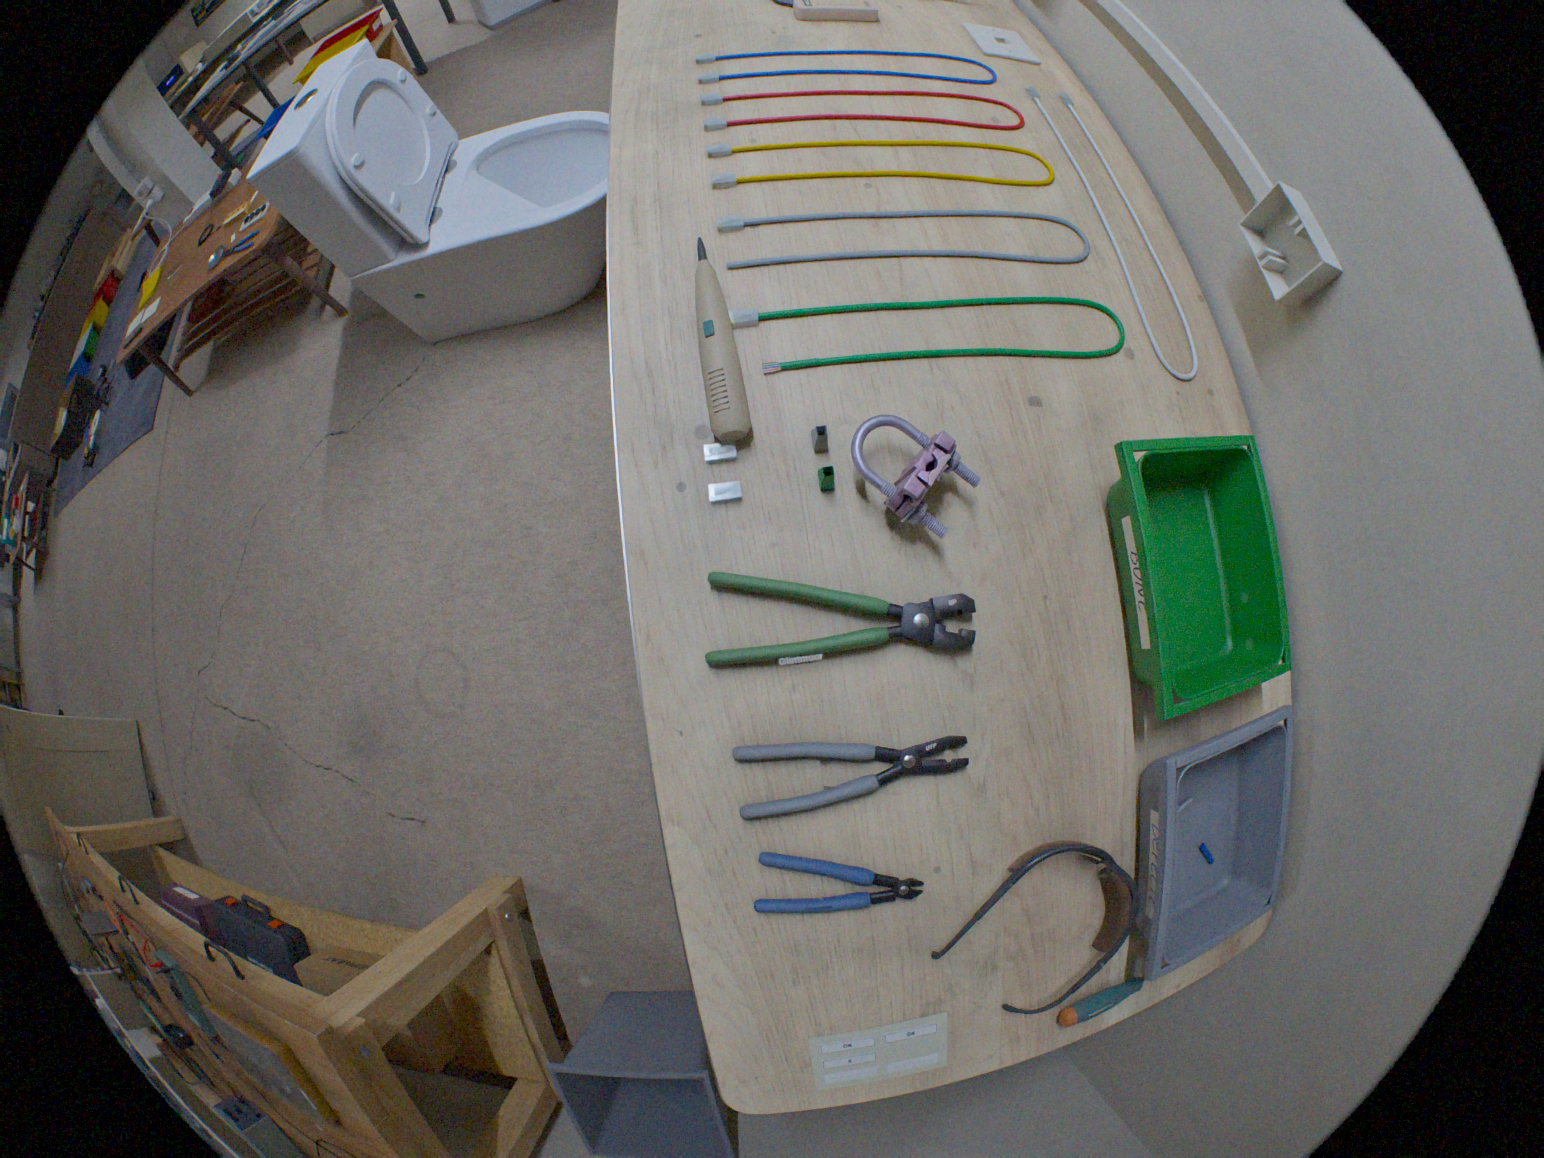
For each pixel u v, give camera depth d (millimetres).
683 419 456
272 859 1076
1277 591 367
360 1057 386
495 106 1389
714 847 412
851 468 450
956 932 401
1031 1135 612
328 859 1086
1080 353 460
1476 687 144
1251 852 371
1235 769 410
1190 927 359
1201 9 236
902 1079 378
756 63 518
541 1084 829
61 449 1131
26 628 1120
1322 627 385
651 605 436
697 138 498
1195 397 462
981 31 532
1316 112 184
